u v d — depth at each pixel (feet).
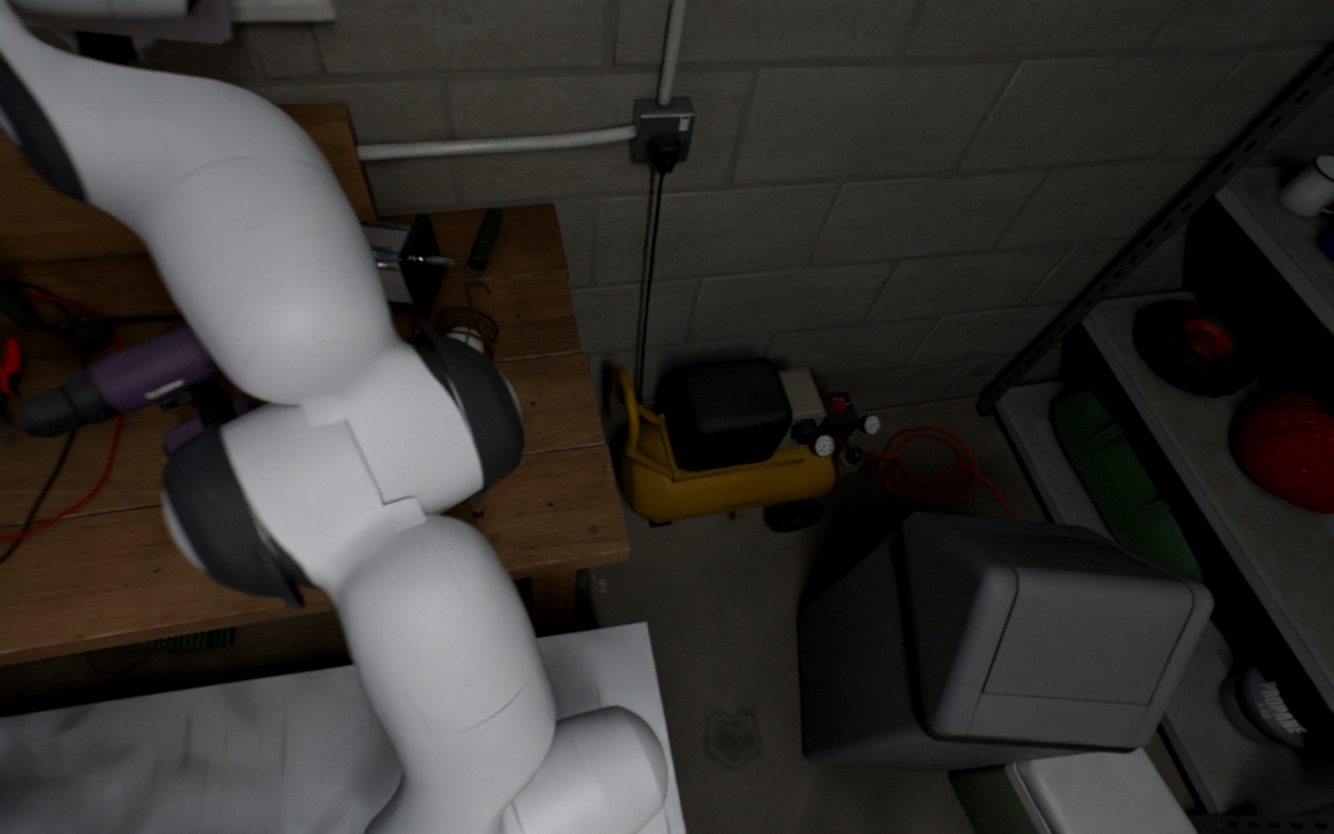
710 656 5.601
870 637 4.302
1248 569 4.642
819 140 3.768
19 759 2.720
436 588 1.231
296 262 1.134
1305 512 4.865
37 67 1.171
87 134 1.167
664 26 3.024
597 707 3.028
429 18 2.794
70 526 2.658
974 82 3.638
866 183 4.131
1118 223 5.016
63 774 2.710
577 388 3.192
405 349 1.359
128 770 2.737
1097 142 4.223
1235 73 3.969
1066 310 5.981
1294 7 3.647
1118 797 4.320
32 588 2.537
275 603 2.597
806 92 3.478
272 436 1.275
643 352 4.890
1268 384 5.419
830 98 3.540
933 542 3.642
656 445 5.201
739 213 4.134
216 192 1.133
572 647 3.141
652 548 5.997
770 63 3.298
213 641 4.527
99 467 2.784
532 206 3.721
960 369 6.561
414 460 1.348
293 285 1.123
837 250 4.627
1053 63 3.632
